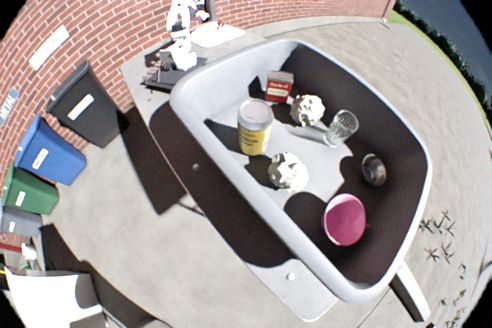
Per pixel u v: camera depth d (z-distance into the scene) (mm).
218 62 302
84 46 634
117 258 884
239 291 837
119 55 955
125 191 1091
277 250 294
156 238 964
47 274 392
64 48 488
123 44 904
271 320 743
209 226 1003
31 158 548
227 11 1271
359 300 135
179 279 861
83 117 868
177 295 813
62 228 918
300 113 352
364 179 314
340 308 730
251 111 267
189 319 741
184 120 243
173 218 1021
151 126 413
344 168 352
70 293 460
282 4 1513
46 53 361
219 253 936
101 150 1245
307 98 343
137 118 1365
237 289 843
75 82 622
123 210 1032
